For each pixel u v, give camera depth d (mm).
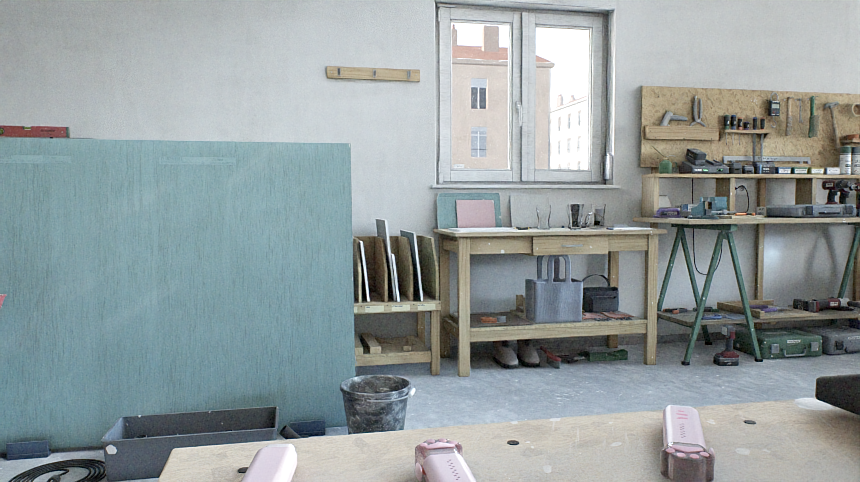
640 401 3142
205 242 2649
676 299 4447
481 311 4151
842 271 4726
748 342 4080
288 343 2705
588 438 440
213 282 2650
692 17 4356
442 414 2960
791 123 4445
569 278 3734
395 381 2671
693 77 4382
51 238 2527
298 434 2673
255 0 3753
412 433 451
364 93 3916
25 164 2517
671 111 4309
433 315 3610
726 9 4407
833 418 479
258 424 2591
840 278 4726
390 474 383
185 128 3710
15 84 3513
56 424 2509
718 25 4401
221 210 2666
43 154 2531
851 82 4654
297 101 3835
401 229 4011
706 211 3749
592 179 4354
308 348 2722
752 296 4575
